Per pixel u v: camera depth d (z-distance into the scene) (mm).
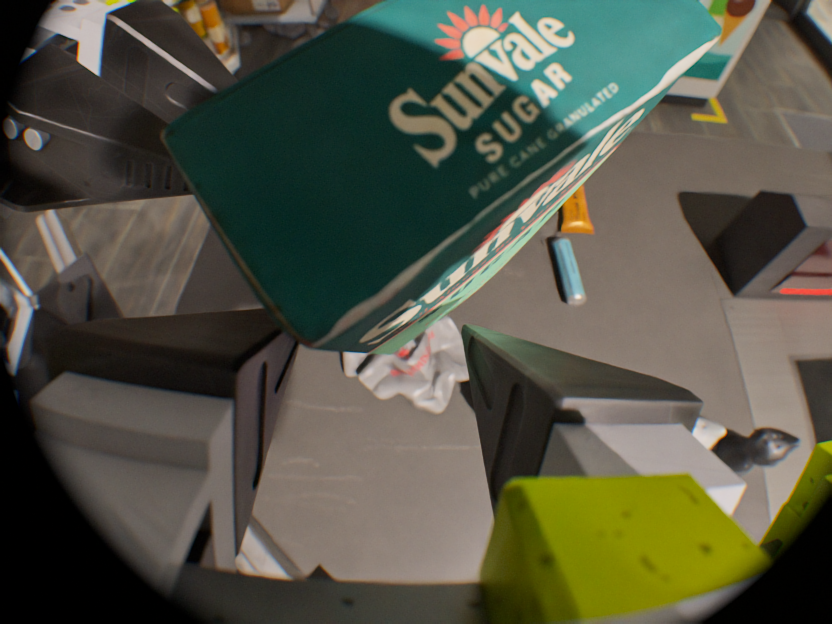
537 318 458
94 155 82
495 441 75
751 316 460
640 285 483
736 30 1690
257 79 55
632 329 452
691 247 514
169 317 66
